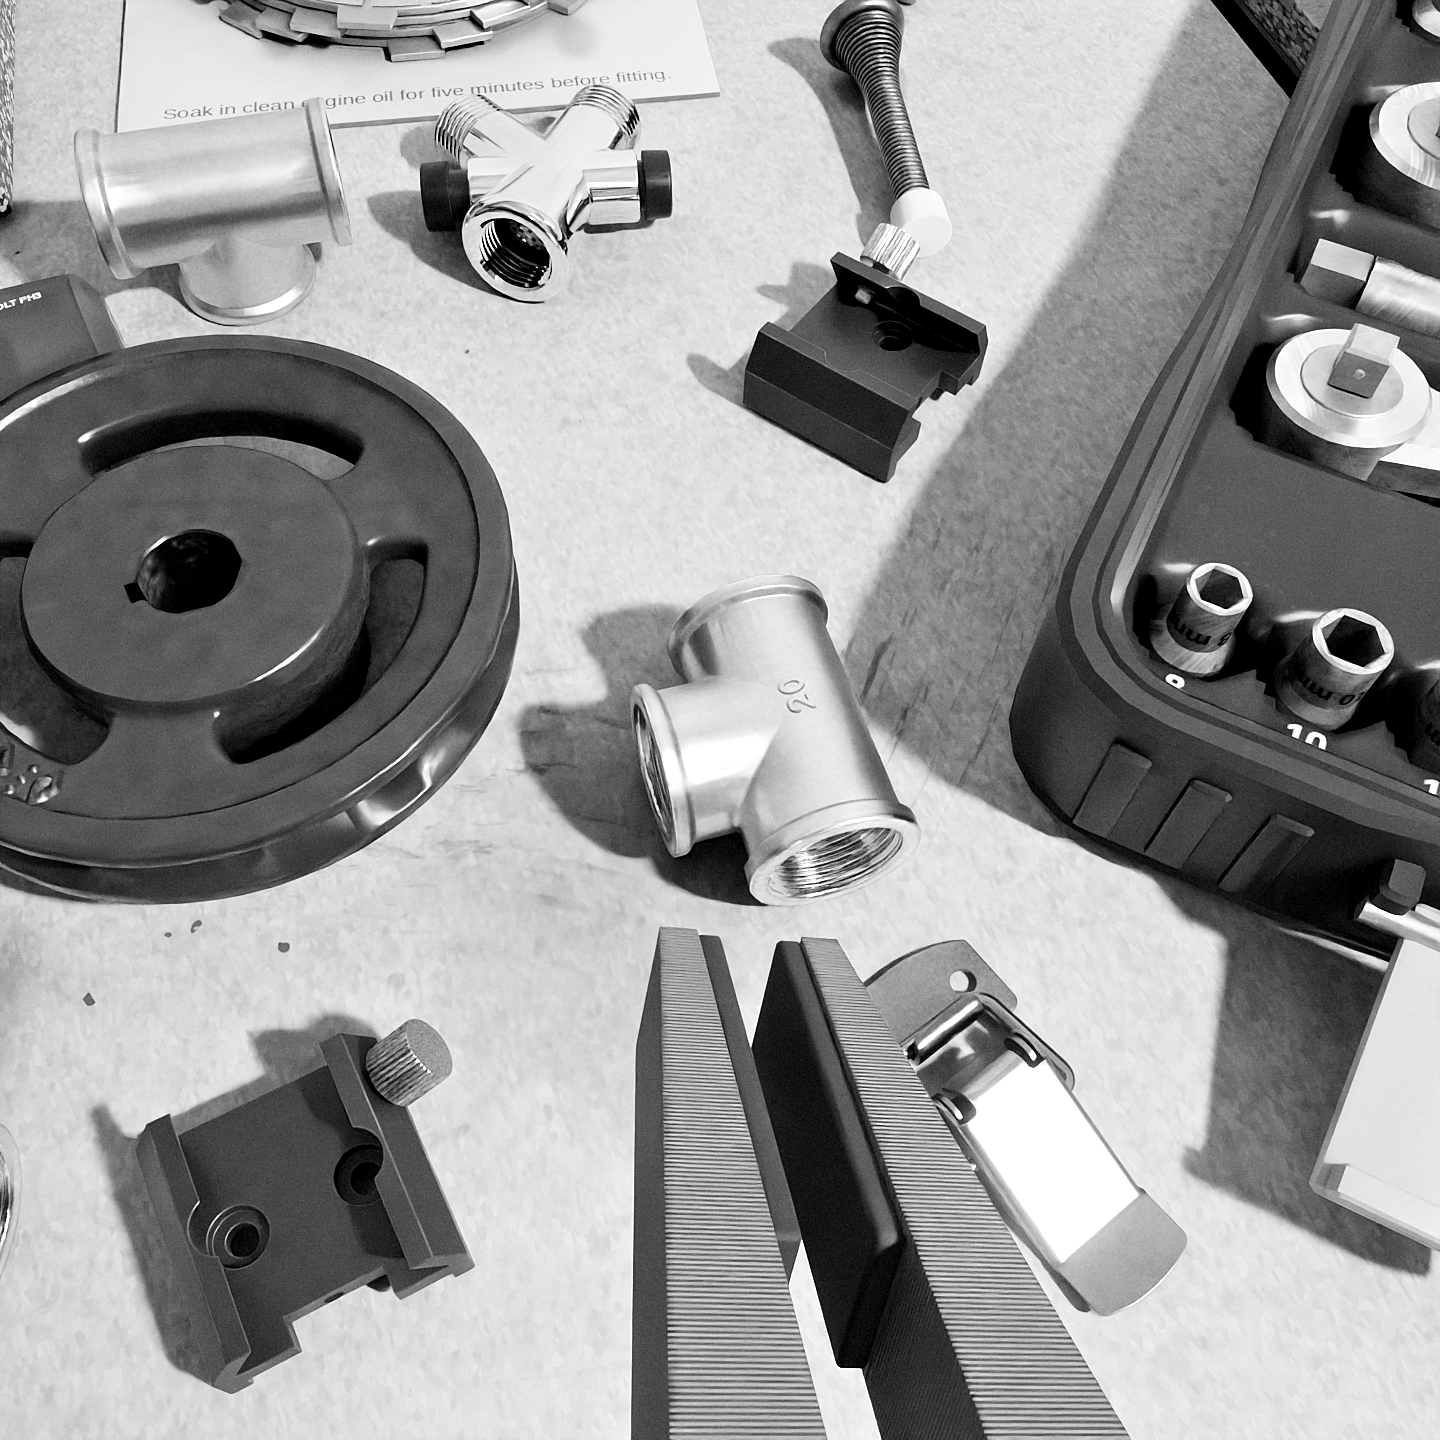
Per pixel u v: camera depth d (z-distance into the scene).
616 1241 0.252
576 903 0.285
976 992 0.271
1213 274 0.381
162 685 0.267
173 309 0.367
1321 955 0.282
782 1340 0.077
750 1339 0.076
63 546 0.283
